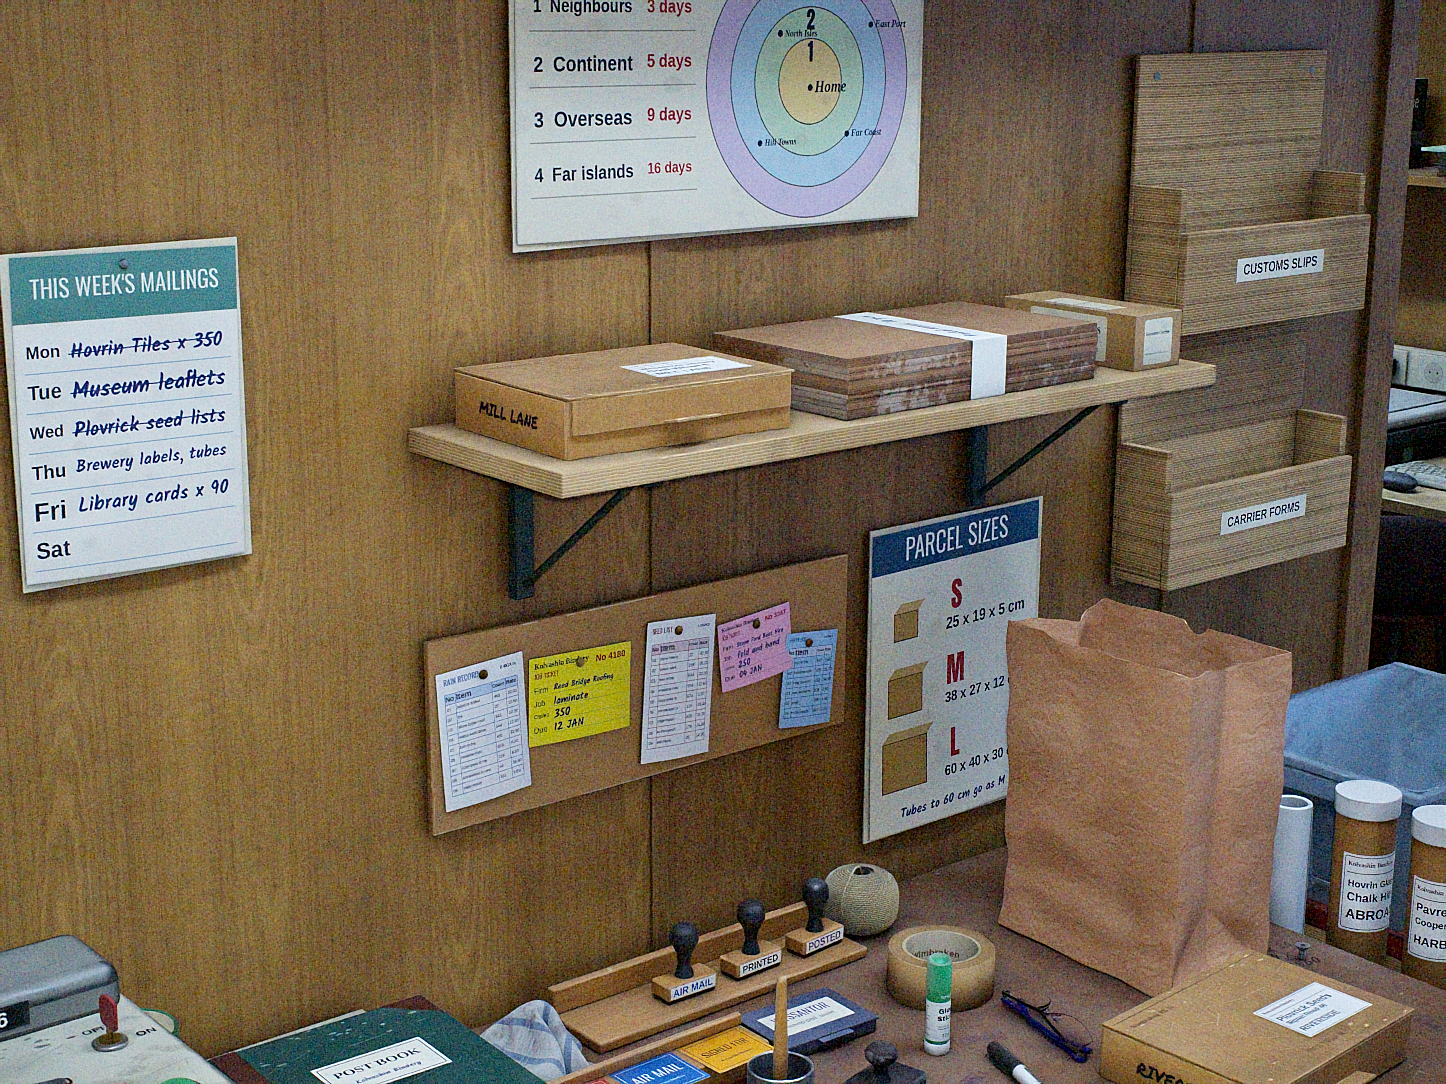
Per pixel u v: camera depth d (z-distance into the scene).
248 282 1.939
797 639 2.419
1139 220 2.638
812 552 2.437
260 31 1.900
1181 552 2.696
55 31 1.787
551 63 2.083
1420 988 2.353
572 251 2.153
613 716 2.274
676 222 2.209
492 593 2.172
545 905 2.292
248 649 2.010
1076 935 2.406
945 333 2.239
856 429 2.093
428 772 2.151
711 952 2.376
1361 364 3.019
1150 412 2.737
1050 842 2.409
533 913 2.284
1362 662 3.148
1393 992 2.343
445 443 2.017
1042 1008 2.302
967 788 2.656
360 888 2.140
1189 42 2.672
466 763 2.168
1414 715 2.996
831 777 2.525
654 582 2.295
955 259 2.490
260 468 1.982
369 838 2.135
